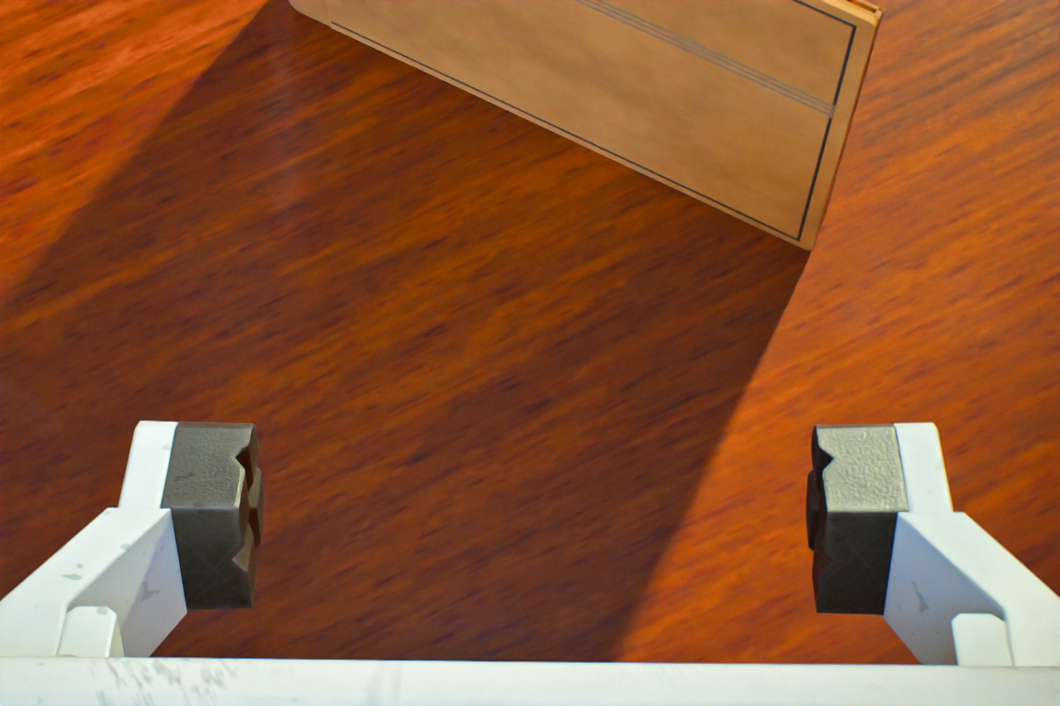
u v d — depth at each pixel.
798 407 0.398
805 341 0.402
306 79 0.428
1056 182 0.409
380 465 0.400
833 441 0.263
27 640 0.243
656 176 0.414
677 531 0.392
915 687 0.222
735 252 0.409
